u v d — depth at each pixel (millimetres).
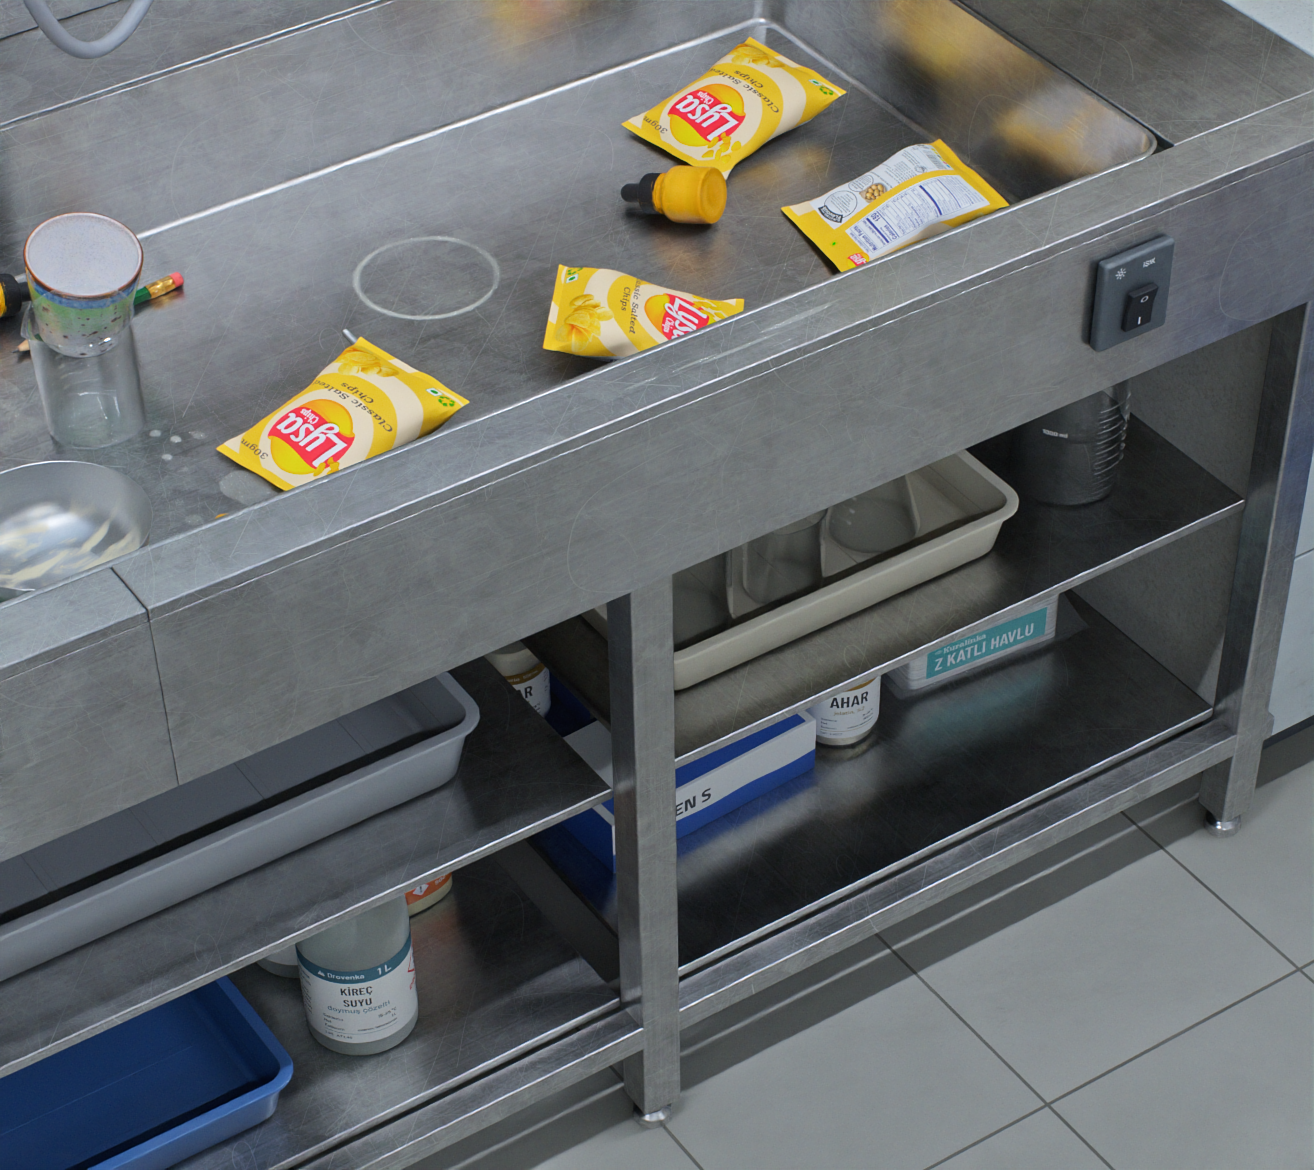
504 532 2271
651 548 2373
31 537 2386
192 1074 2729
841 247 2654
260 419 2506
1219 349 2904
